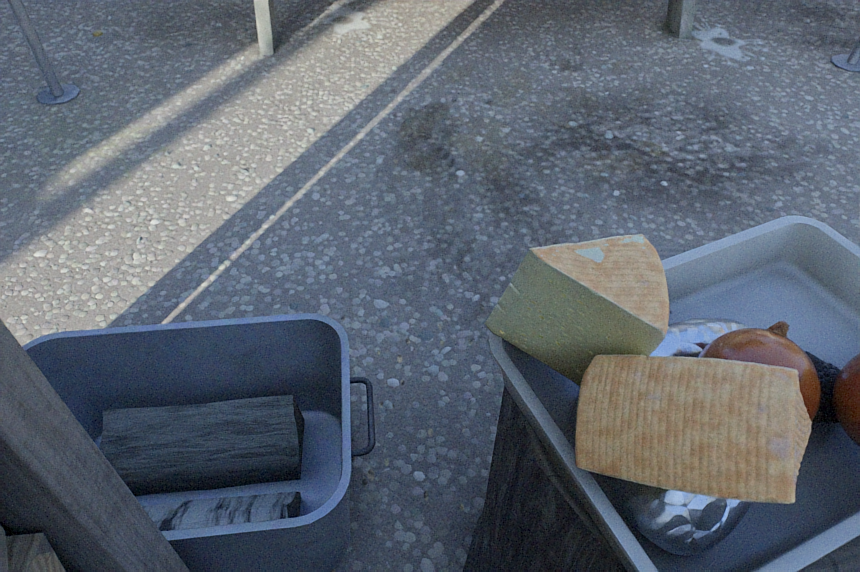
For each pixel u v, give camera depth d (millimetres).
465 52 1755
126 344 797
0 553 368
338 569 778
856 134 1469
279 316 803
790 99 1580
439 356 1010
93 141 1434
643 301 332
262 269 1147
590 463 342
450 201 1290
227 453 822
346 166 1373
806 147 1432
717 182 1339
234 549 658
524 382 400
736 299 509
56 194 1297
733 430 300
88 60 1705
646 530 347
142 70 1669
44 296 1097
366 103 1560
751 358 376
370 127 1484
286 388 890
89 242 1196
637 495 351
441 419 928
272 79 1641
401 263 1160
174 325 791
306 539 661
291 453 827
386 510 831
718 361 317
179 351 816
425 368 993
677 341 432
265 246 1191
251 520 737
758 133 1472
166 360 825
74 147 1417
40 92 1574
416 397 955
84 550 443
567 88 1617
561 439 372
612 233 1222
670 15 1860
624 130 1479
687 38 1817
